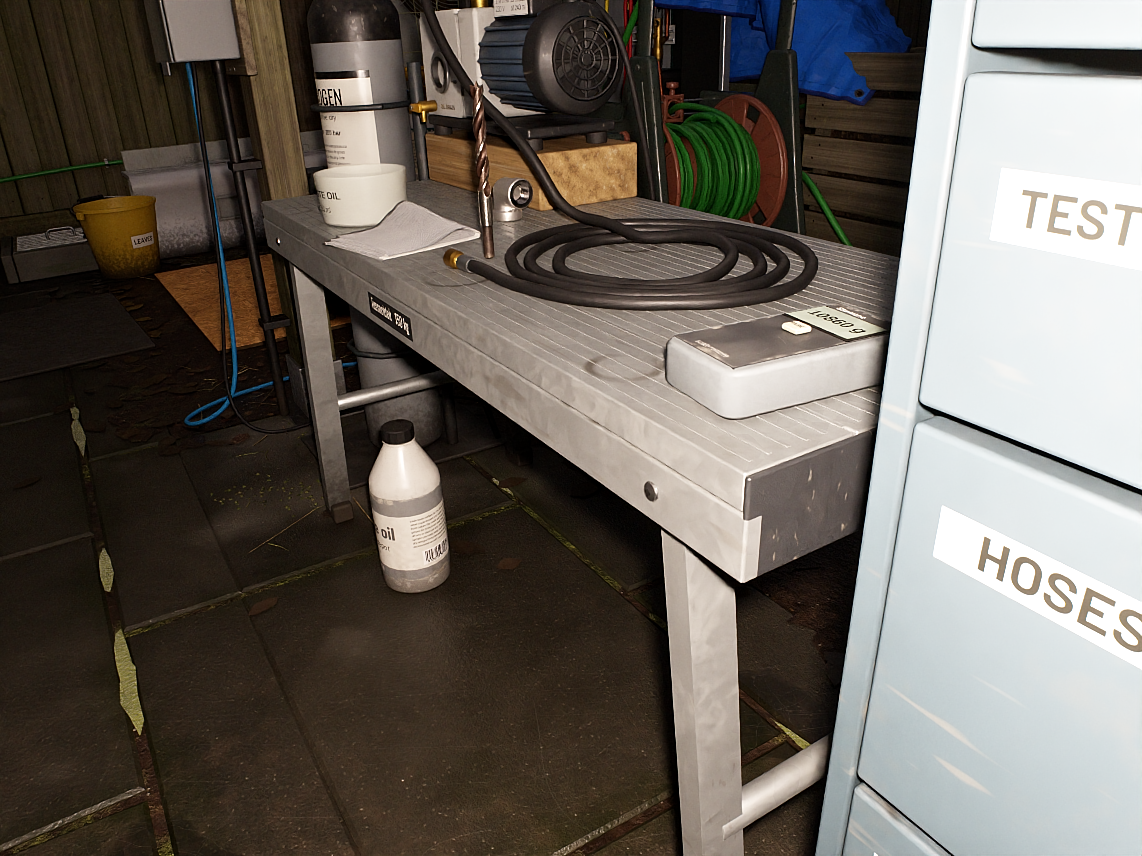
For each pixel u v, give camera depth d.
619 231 0.812
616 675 0.994
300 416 1.700
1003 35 0.242
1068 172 0.237
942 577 0.314
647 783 0.849
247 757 0.898
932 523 0.312
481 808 0.828
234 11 1.332
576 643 1.049
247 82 1.449
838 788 0.407
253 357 2.049
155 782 0.875
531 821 0.812
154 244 2.836
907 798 0.361
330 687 0.992
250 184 3.127
